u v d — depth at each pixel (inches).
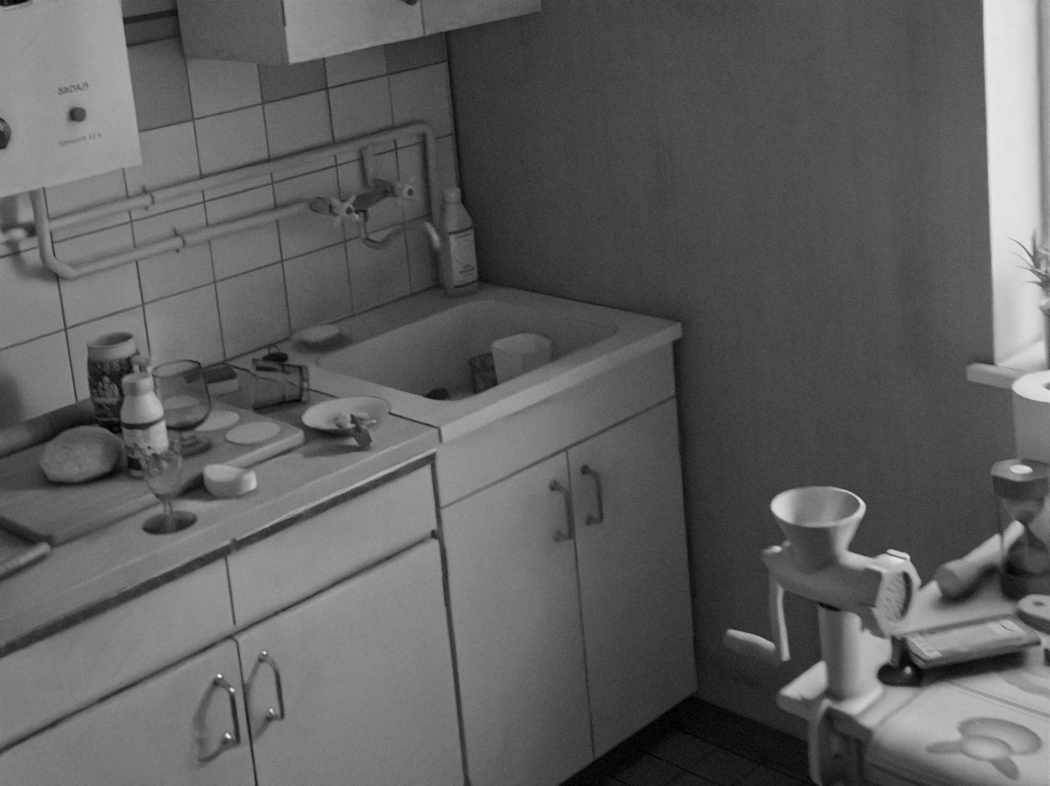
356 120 128.71
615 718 121.79
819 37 109.43
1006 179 104.23
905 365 110.11
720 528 124.93
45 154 100.66
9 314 109.19
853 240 110.93
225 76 119.73
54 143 101.02
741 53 114.19
